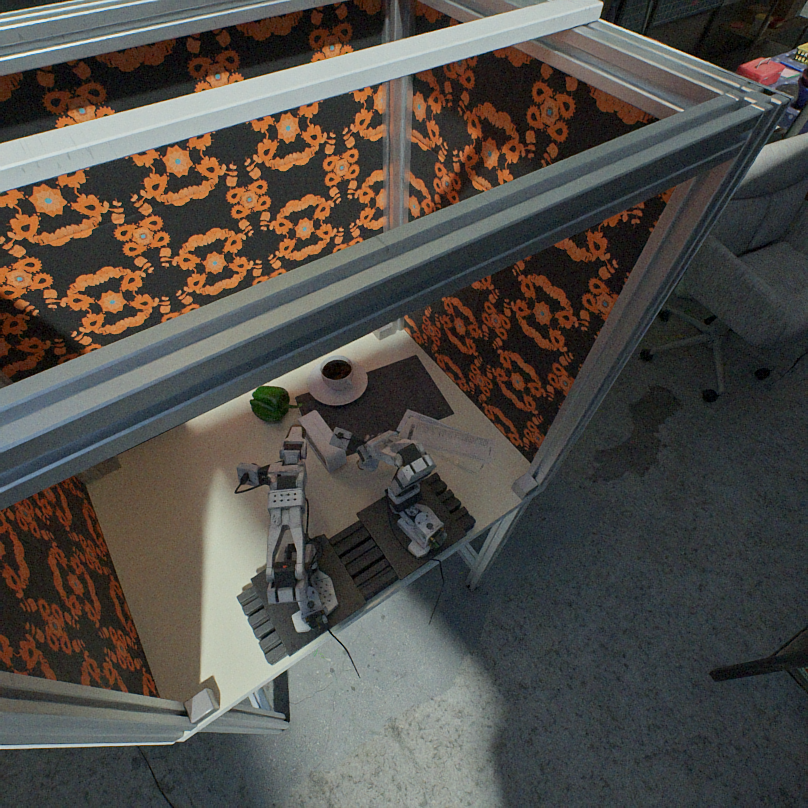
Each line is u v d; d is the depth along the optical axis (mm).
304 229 948
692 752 1508
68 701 506
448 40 451
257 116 394
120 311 849
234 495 1035
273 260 958
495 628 1709
